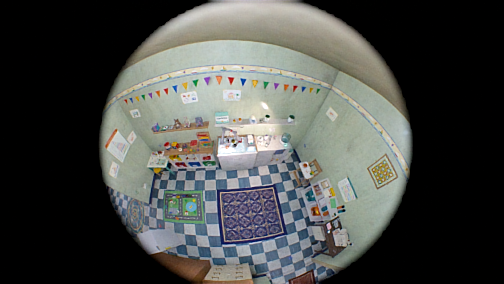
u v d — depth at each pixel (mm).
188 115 1719
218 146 2174
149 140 1866
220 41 869
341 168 1687
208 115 1842
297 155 3339
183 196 2048
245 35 595
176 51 773
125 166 1094
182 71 1058
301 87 1672
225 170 2680
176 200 1965
